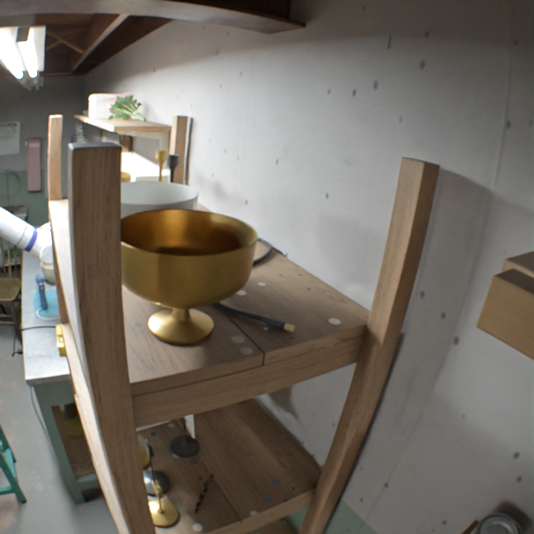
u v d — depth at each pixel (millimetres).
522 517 360
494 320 218
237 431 835
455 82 432
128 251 383
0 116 3324
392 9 489
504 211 405
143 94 1597
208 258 384
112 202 270
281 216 801
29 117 3527
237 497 656
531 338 195
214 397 446
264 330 512
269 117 799
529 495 358
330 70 627
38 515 1376
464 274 464
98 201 264
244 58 858
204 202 1114
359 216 618
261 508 636
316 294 631
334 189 661
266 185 836
